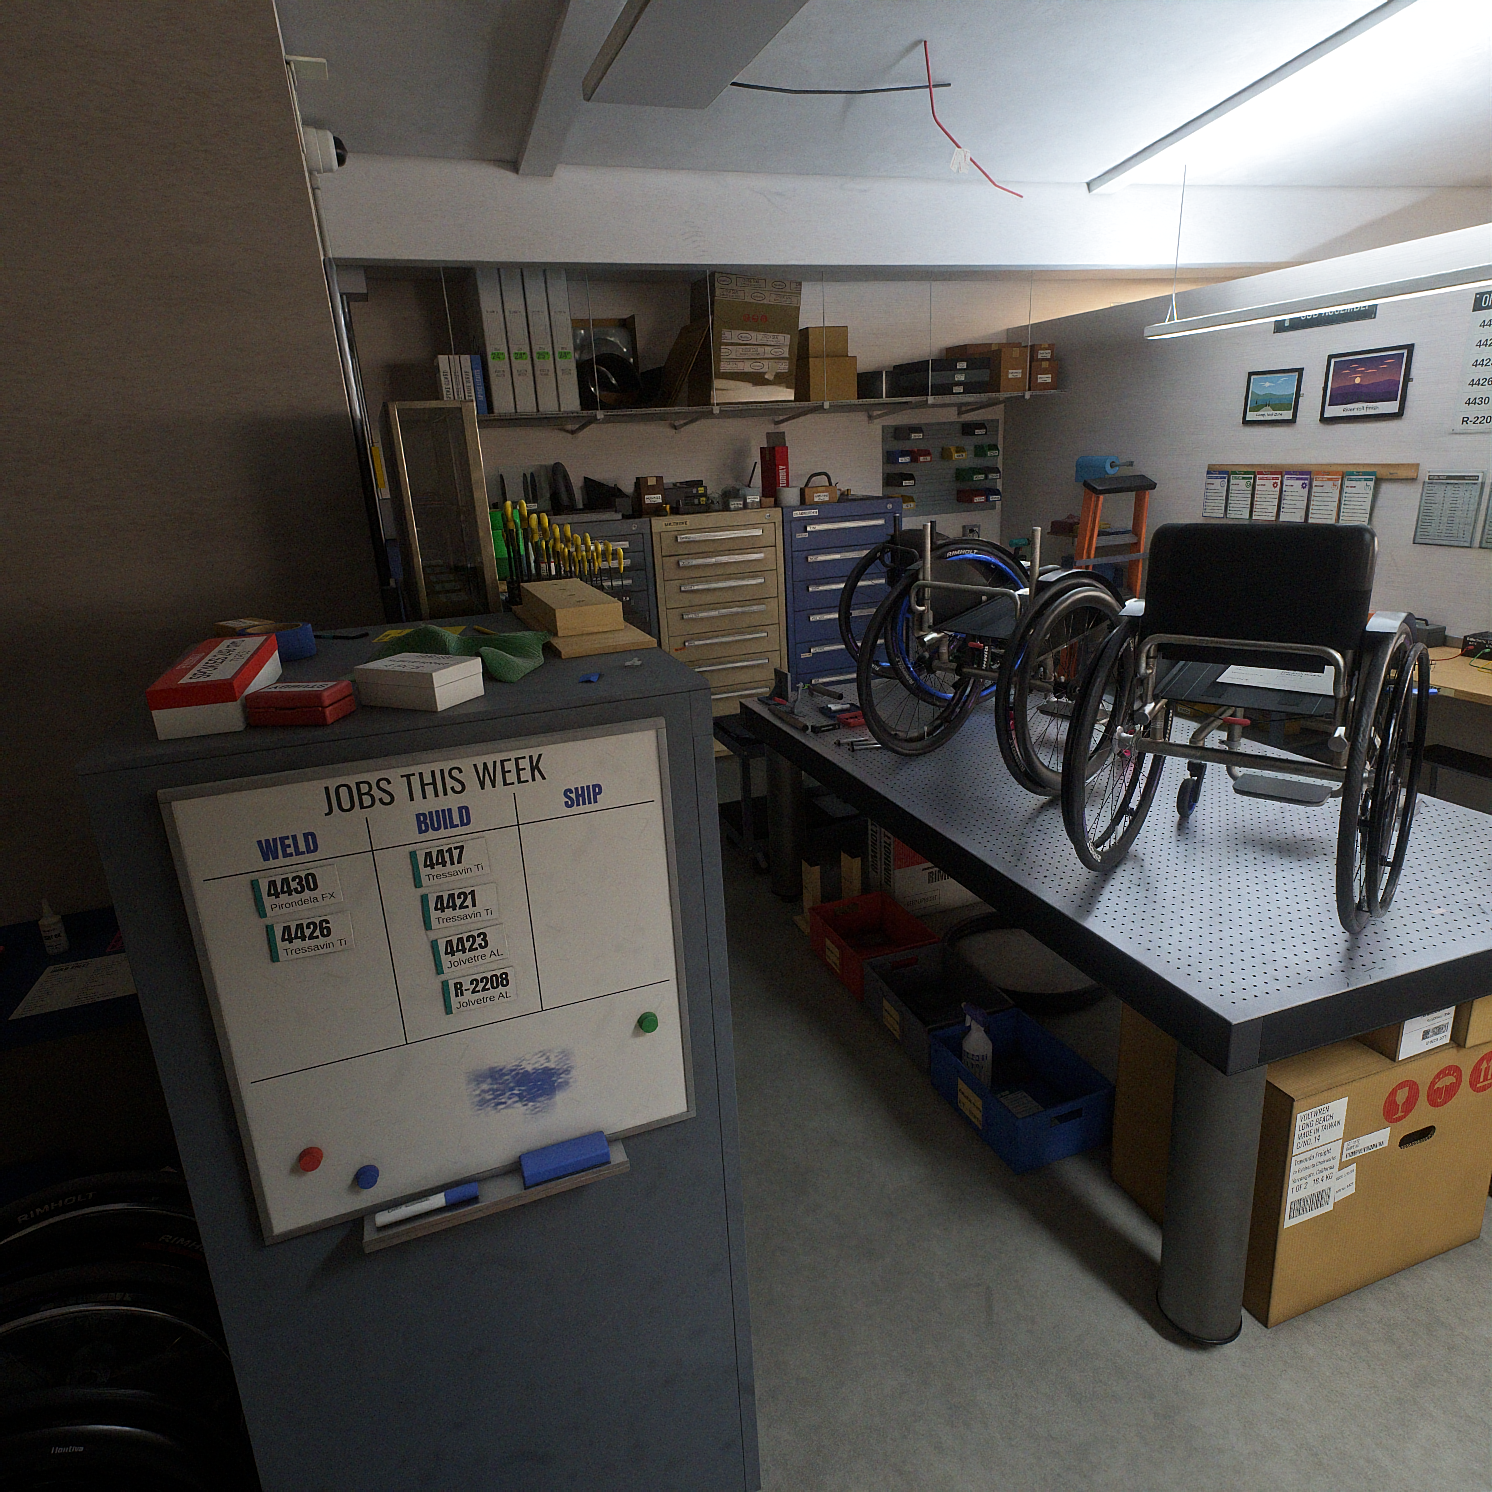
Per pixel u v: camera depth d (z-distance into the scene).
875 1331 2.084
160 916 1.132
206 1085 1.203
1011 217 4.162
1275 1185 1.967
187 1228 1.719
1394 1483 1.772
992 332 6.362
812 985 3.373
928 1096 2.788
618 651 1.498
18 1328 1.520
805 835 3.900
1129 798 2.351
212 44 1.958
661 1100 1.431
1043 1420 1.891
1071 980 3.327
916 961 3.296
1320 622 1.771
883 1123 2.690
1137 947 1.896
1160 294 6.727
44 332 1.982
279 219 2.065
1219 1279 1.932
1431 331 3.944
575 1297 1.485
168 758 1.091
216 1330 1.642
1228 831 2.397
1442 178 4.774
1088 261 4.343
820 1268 2.242
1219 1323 1.965
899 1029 2.977
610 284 5.469
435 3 2.505
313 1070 1.233
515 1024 1.314
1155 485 5.175
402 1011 1.253
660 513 5.209
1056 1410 1.908
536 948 1.295
